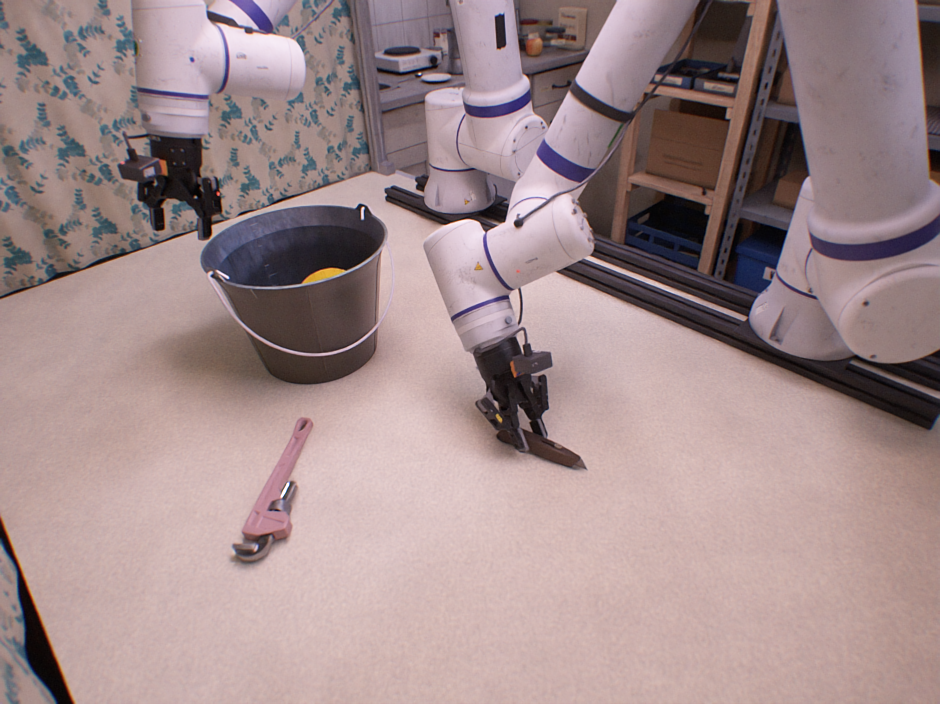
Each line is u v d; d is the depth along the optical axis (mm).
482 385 1060
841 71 635
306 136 1774
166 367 1131
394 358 1133
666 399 1015
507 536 801
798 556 760
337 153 1868
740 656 660
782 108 1900
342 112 1846
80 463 932
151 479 901
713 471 882
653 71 819
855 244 740
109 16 1305
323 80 1733
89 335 1229
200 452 945
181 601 735
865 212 720
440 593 735
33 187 1336
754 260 2230
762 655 660
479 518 826
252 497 868
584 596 726
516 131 1310
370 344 1107
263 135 1689
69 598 741
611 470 890
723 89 2029
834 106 663
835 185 723
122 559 786
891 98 638
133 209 1505
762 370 1071
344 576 758
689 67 2365
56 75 1280
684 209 2663
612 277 1279
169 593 744
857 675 638
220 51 861
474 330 884
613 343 1151
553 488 865
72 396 1068
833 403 993
